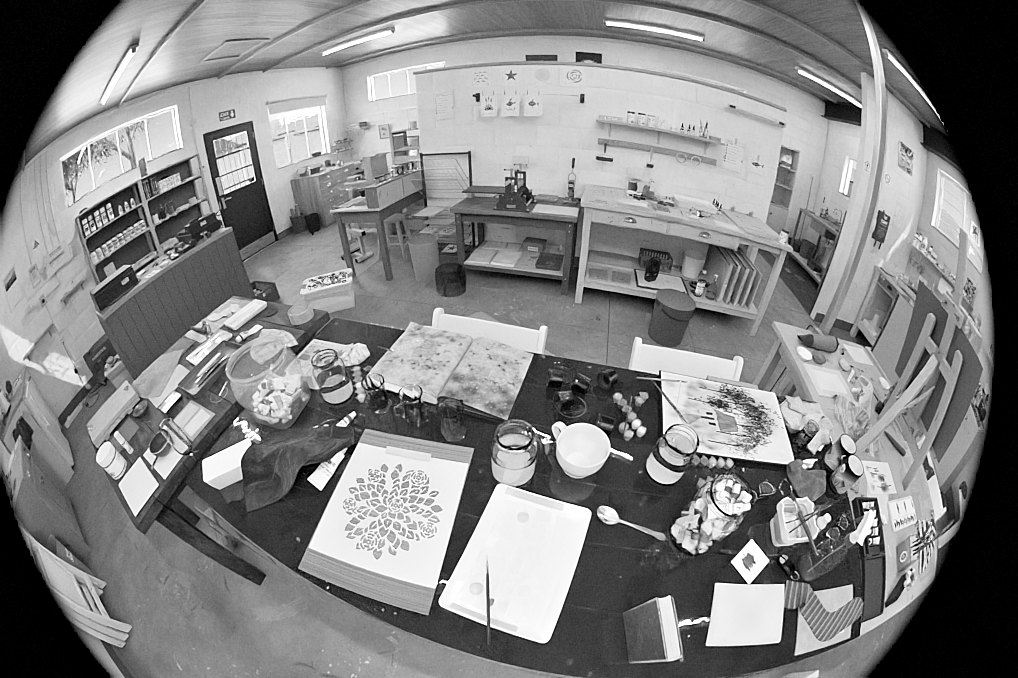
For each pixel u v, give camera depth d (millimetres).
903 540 303
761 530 568
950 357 287
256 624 885
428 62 4363
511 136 2767
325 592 1084
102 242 1876
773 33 1363
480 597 543
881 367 958
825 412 838
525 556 612
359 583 555
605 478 758
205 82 2391
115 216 1963
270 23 1692
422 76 2569
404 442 857
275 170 4249
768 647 330
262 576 1067
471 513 704
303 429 882
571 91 2342
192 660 597
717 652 371
